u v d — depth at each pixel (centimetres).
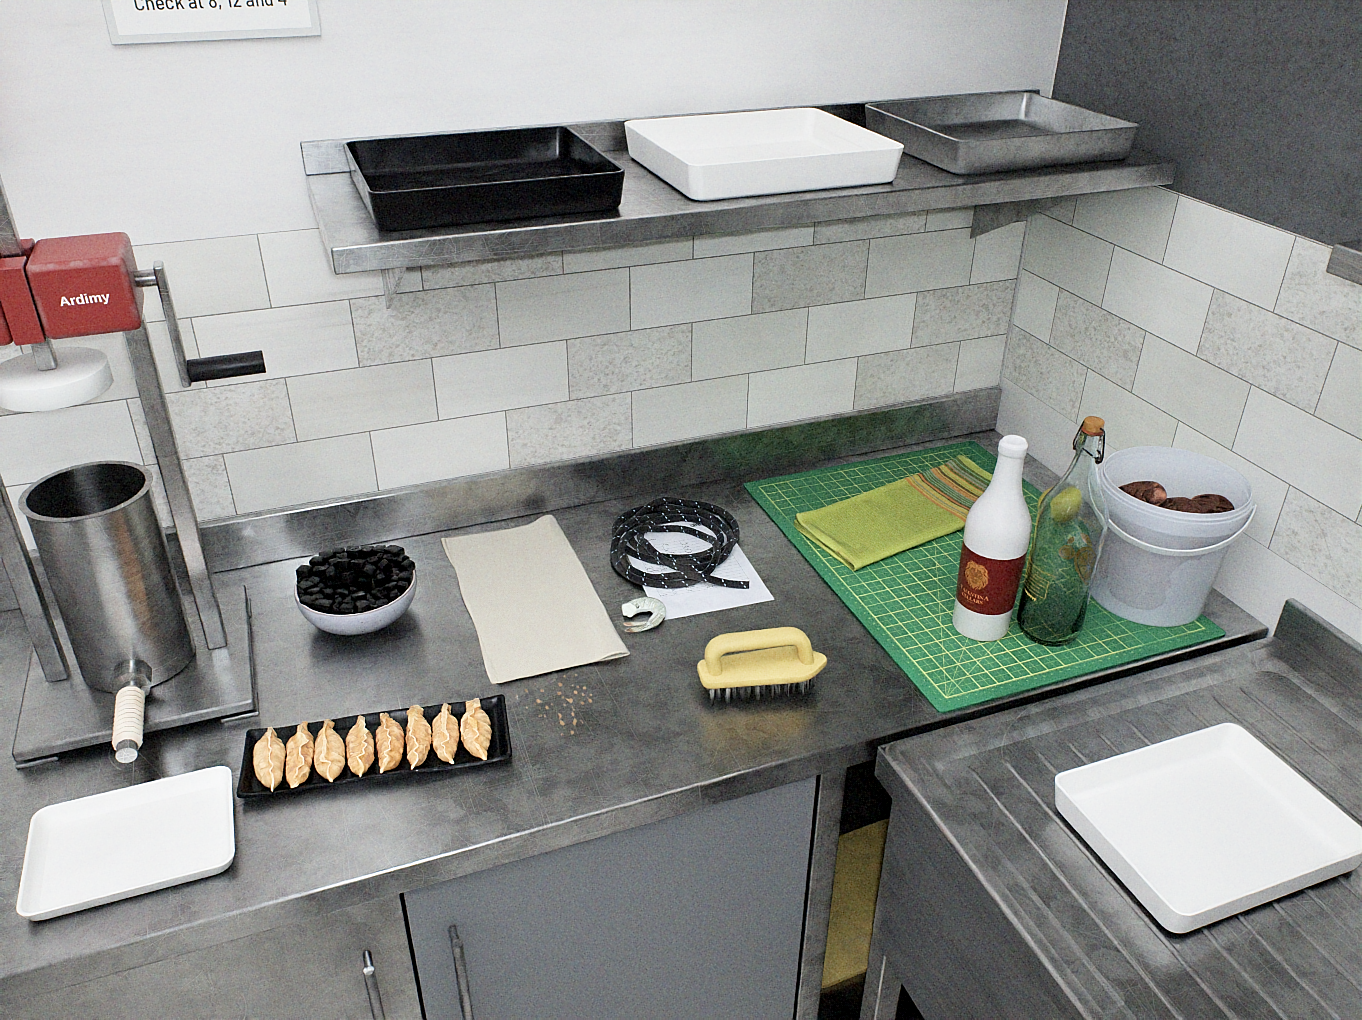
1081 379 176.1
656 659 142.2
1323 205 130.6
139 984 110.4
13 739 128.7
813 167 130.2
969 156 137.2
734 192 128.4
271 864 113.1
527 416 166.0
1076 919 108.7
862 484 181.2
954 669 140.3
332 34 131.8
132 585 125.8
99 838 115.4
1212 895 110.6
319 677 138.7
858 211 132.5
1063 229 173.8
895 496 175.0
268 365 148.2
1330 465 136.0
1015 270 185.6
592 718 132.5
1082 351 174.7
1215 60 141.3
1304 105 130.6
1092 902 110.5
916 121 159.7
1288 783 121.1
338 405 154.5
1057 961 103.7
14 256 109.8
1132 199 159.0
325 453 157.3
